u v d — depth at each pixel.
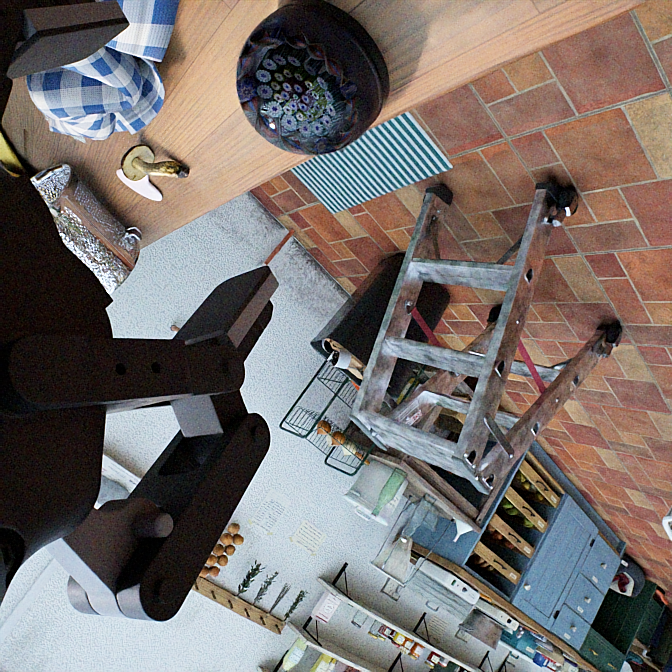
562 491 3.118
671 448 2.168
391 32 0.220
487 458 1.400
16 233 0.089
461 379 1.899
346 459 2.900
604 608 4.150
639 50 0.978
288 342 2.693
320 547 2.826
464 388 2.651
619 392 2.069
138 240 0.780
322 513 2.827
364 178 1.911
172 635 2.389
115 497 2.200
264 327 0.160
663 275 1.432
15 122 0.662
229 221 2.505
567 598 3.183
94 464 0.093
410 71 0.233
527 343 2.198
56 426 0.088
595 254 1.539
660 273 1.433
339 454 2.875
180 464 0.136
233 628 2.559
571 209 1.357
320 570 2.830
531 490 3.231
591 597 3.340
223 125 0.367
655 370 1.807
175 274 2.375
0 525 0.074
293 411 2.719
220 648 2.522
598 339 1.718
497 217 1.673
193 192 0.502
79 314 0.098
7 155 0.774
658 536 3.111
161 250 2.336
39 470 0.083
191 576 0.104
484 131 1.410
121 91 0.316
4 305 0.084
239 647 2.578
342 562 2.906
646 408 2.040
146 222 0.678
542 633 3.052
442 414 2.969
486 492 1.390
